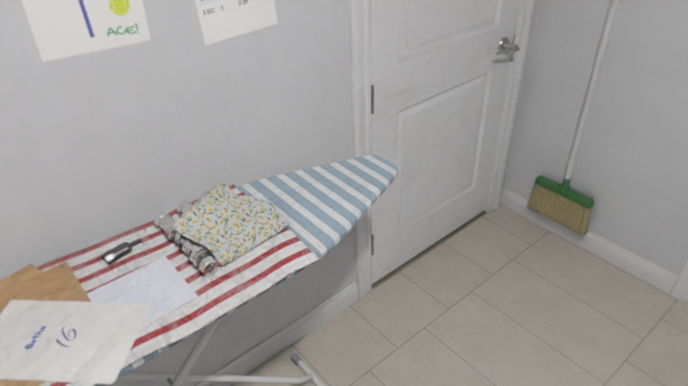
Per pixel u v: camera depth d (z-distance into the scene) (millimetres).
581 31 2032
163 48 1188
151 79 1202
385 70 1710
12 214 1131
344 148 1746
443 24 1803
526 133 2434
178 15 1178
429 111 1974
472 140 2278
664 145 1959
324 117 1621
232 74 1337
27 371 924
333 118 1649
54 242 1222
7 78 1011
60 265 1155
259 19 1317
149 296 1071
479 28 1964
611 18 1867
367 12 1530
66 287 1098
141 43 1151
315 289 1994
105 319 1020
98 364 935
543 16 2131
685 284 2103
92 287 1099
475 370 1903
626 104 2009
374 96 1730
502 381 1862
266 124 1482
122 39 1119
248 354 1886
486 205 2652
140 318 1020
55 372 921
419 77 1842
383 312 2146
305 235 1220
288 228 1243
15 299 1074
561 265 2340
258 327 1867
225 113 1376
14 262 1180
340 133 1701
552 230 2528
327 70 1544
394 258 2281
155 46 1174
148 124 1246
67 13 1029
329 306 2090
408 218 2215
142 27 1135
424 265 2368
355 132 1722
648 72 1898
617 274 2283
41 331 1000
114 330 996
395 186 2060
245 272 1122
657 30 1818
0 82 1007
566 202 2332
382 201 2029
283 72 1441
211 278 1110
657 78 1882
